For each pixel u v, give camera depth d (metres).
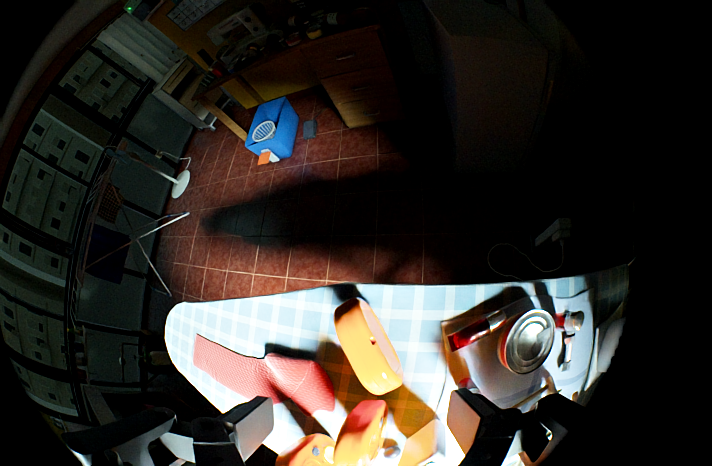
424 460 0.130
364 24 0.772
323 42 0.899
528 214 0.879
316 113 1.780
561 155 0.791
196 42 1.312
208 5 0.874
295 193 1.604
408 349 0.282
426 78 1.423
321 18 0.905
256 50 1.040
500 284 0.249
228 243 1.748
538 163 0.889
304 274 1.387
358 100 1.264
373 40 0.839
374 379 0.213
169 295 1.901
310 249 1.421
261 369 0.363
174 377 1.619
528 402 0.151
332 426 0.281
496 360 0.213
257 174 1.841
